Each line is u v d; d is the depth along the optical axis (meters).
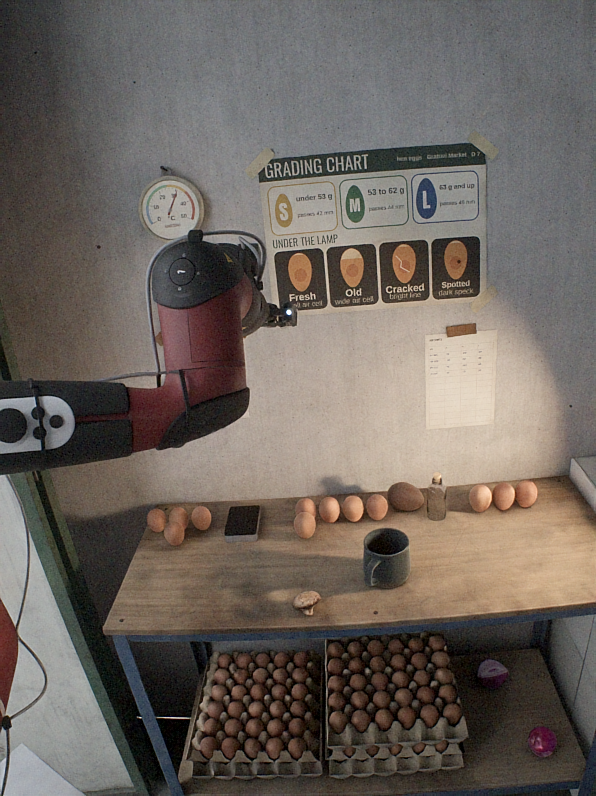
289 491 1.273
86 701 1.221
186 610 0.958
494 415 1.182
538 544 1.018
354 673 1.252
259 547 1.107
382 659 1.259
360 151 0.992
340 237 1.053
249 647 1.472
